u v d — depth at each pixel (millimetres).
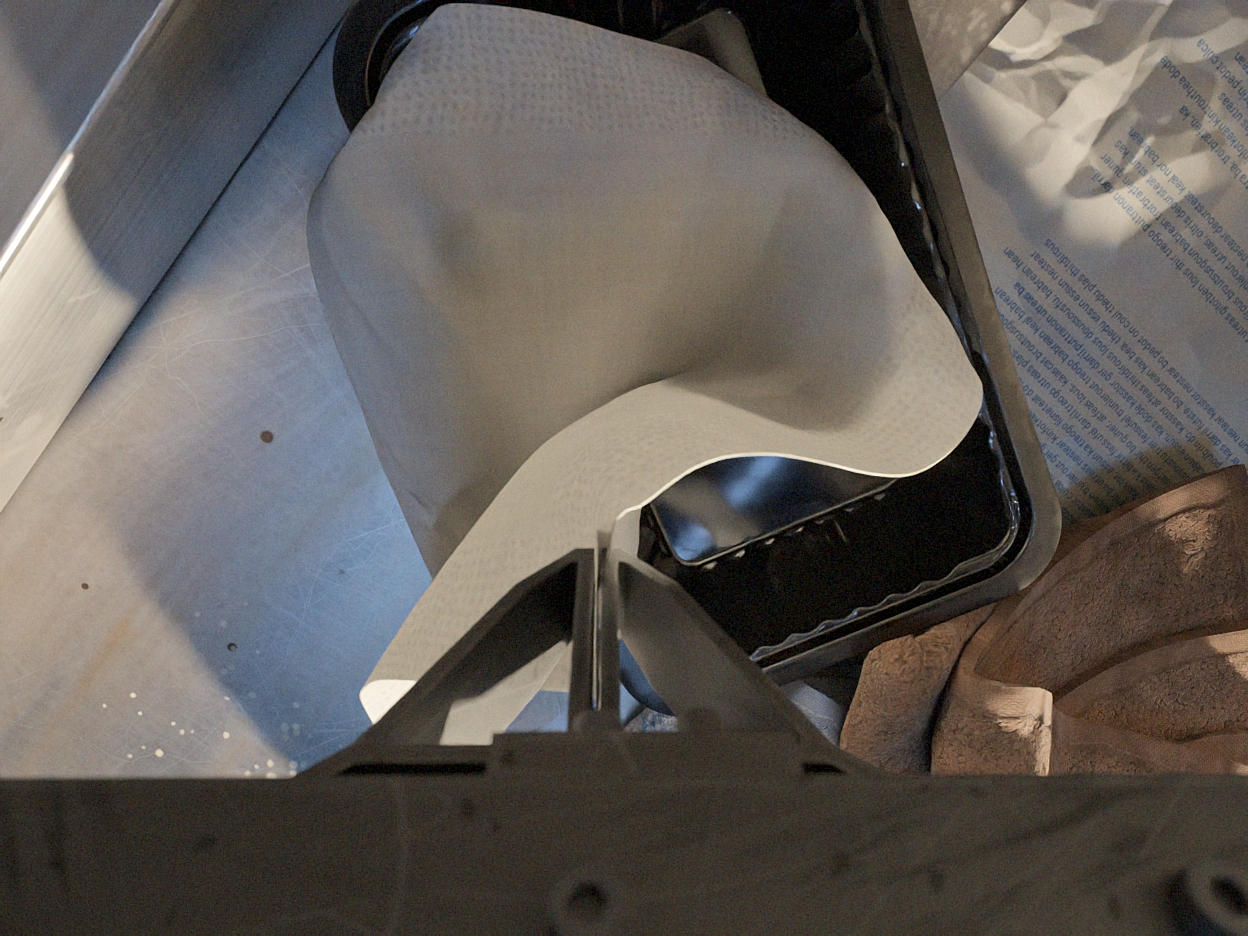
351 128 184
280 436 252
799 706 238
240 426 250
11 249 155
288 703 277
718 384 206
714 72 204
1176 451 263
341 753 88
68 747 279
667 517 262
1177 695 259
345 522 260
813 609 233
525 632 111
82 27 144
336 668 274
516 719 276
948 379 195
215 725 279
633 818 51
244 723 279
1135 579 252
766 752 59
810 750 90
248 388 247
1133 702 258
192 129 191
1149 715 260
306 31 205
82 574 262
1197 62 231
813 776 54
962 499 236
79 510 256
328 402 249
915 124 187
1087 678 254
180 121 185
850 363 206
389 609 269
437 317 194
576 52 184
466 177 180
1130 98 233
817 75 209
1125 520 245
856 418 197
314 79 225
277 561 263
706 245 208
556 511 140
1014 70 230
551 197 183
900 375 198
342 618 269
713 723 61
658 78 193
